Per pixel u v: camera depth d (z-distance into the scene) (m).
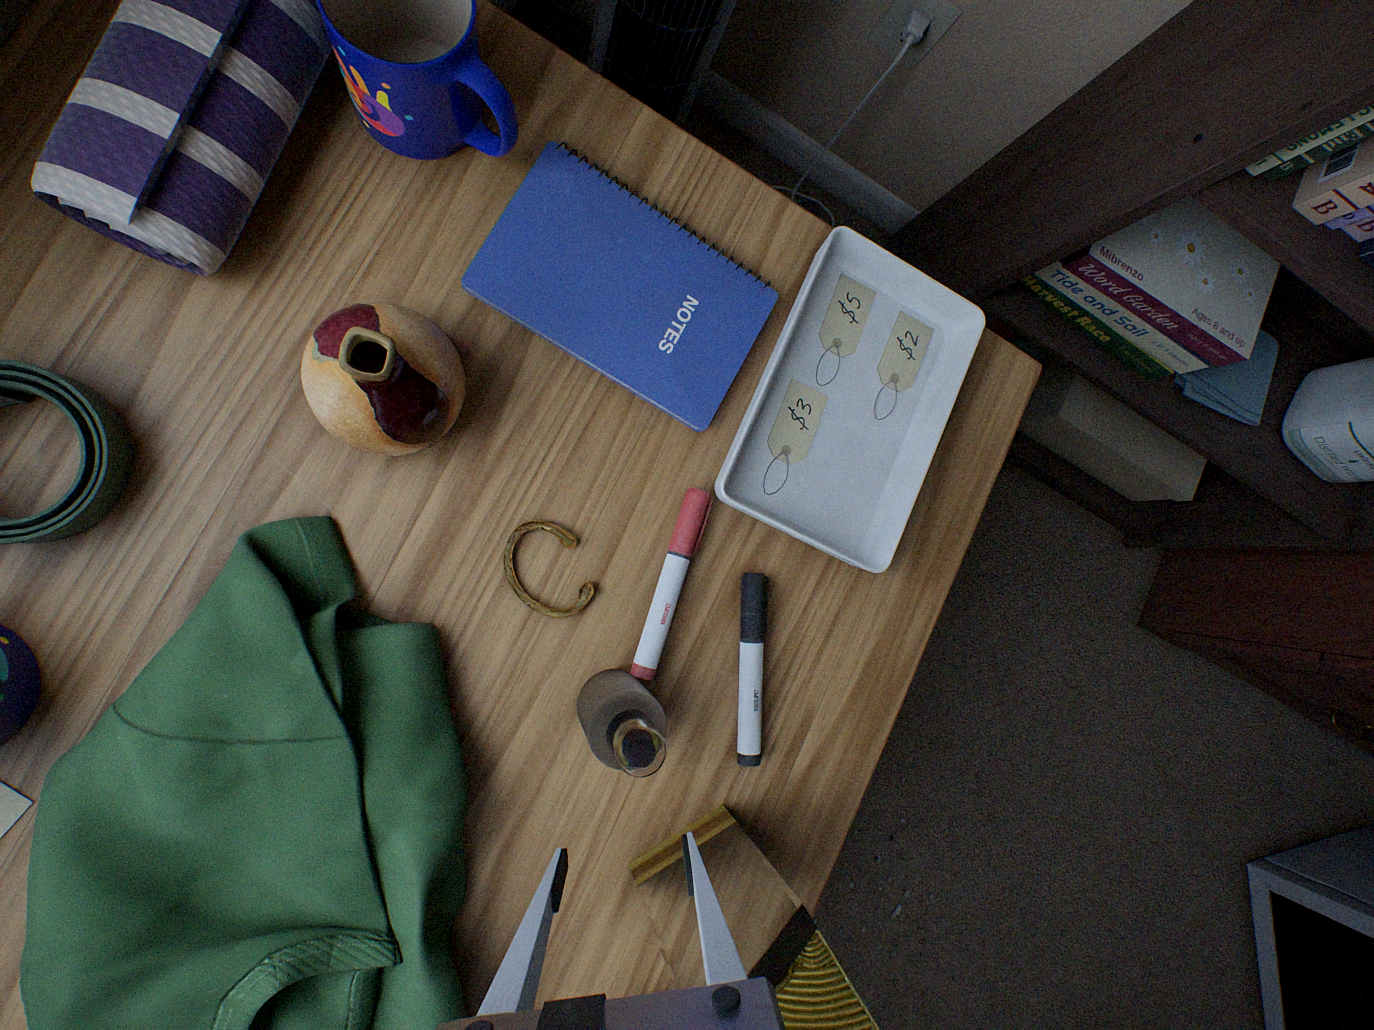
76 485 0.396
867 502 0.553
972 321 0.559
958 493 0.579
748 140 1.359
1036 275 0.954
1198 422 1.070
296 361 0.456
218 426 0.443
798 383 0.540
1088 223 0.773
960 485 0.580
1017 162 1.026
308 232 0.460
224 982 0.386
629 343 0.500
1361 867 1.529
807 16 1.066
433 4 0.441
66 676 0.418
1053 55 0.952
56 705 0.416
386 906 0.427
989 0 0.922
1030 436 1.388
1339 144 0.620
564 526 0.496
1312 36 0.594
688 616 0.517
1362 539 1.121
